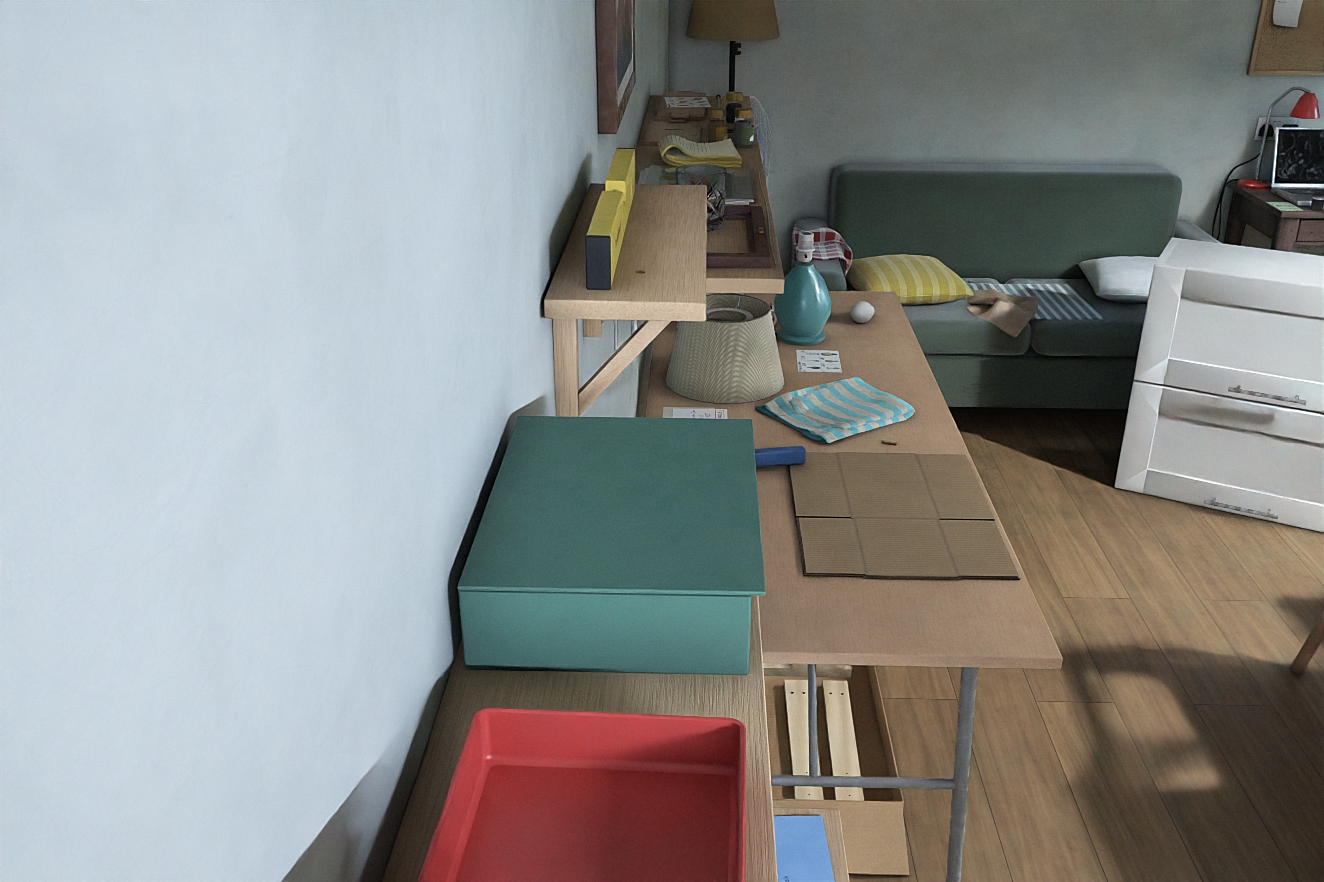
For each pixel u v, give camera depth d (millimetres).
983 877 2392
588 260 1078
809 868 1044
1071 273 4634
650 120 2796
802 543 2108
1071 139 4663
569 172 1288
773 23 4238
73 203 276
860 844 2428
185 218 336
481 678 699
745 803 604
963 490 2294
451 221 690
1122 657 3075
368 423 524
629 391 2413
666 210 1359
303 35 432
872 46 4539
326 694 470
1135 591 3362
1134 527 3698
